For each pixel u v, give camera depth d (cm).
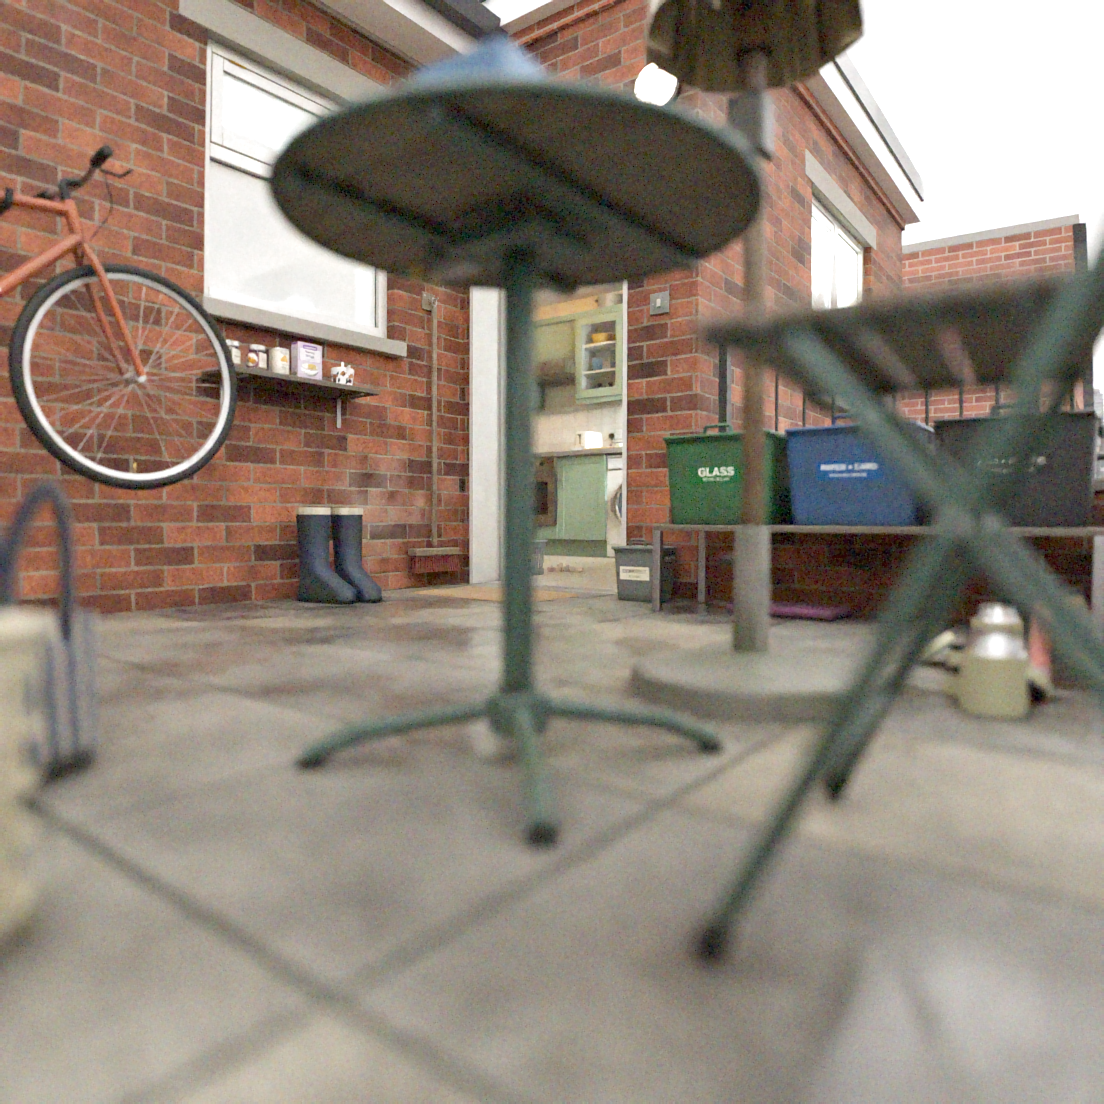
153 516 258.9
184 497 267.5
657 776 93.9
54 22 227.4
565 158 81.7
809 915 60.1
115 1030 45.3
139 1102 39.7
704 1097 40.6
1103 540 188.5
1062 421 195.0
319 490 312.9
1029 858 69.8
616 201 93.3
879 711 75.1
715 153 79.9
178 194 261.9
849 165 459.9
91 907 60.2
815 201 425.1
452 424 373.4
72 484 237.9
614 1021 47.2
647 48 144.5
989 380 72.5
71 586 91.8
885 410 77.2
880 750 104.3
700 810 83.1
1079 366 65.5
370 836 75.3
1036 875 66.3
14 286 196.6
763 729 115.0
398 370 345.0
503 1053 44.2
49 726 87.9
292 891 63.7
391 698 134.7
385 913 60.3
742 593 139.1
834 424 232.2
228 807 82.3
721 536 297.3
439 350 365.1
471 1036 45.7
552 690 141.6
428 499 361.9
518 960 54.0
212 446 243.0
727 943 53.2
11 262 221.8
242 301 288.3
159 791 86.9
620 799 85.9
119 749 102.6
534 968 53.0
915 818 80.0
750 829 77.4
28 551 228.3
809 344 50.8
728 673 128.3
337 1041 45.0
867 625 230.0
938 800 85.1
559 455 660.6
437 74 77.6
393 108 71.1
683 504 264.0
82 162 236.4
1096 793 86.3
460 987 50.7
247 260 292.3
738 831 77.0
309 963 53.1
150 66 251.9
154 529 259.3
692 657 139.0
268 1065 42.7
